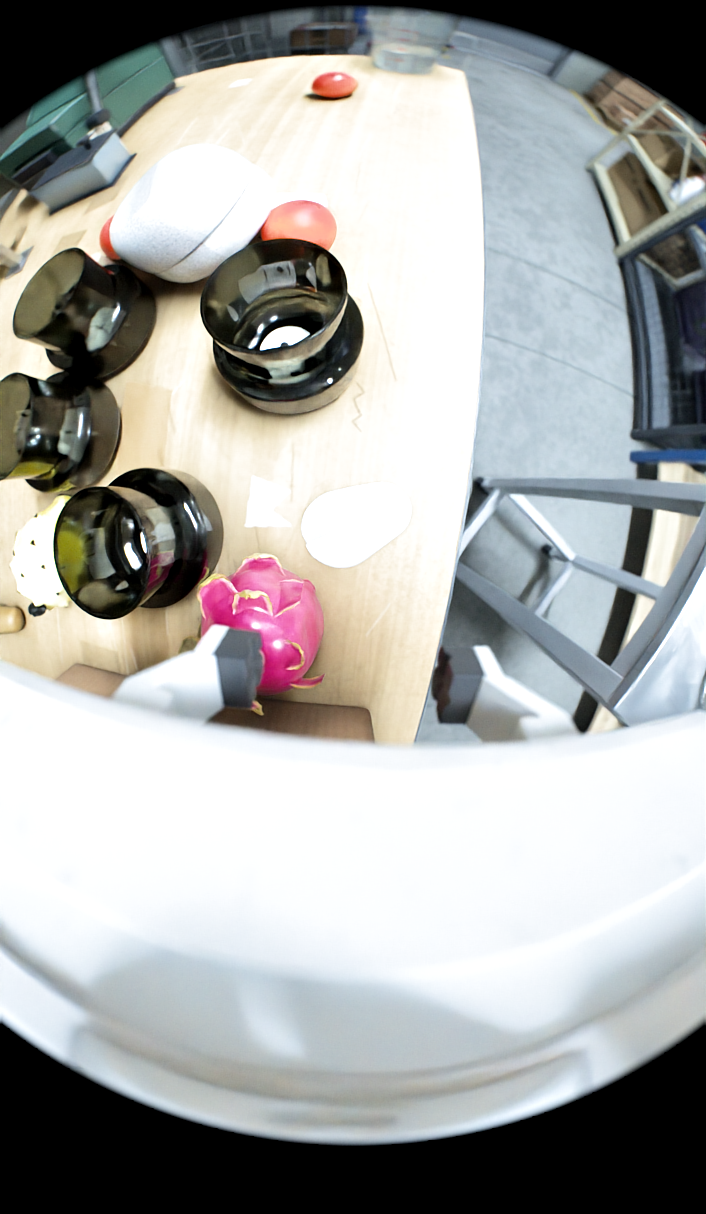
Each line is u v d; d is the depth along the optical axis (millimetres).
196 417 232
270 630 203
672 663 273
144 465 239
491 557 1196
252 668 97
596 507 1165
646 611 1077
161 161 85
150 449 236
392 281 211
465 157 162
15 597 258
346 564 262
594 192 723
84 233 163
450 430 243
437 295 215
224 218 130
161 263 146
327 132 149
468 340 225
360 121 142
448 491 253
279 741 52
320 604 270
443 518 258
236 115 123
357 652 281
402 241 200
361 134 152
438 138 152
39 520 190
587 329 985
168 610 267
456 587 1217
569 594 1245
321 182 177
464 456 247
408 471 249
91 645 273
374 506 252
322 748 52
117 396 222
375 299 215
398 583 269
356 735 251
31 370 204
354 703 292
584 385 1047
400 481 251
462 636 1263
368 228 196
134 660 277
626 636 1109
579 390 1053
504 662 1300
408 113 134
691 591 258
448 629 1254
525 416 1080
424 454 246
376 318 220
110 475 238
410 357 228
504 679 84
